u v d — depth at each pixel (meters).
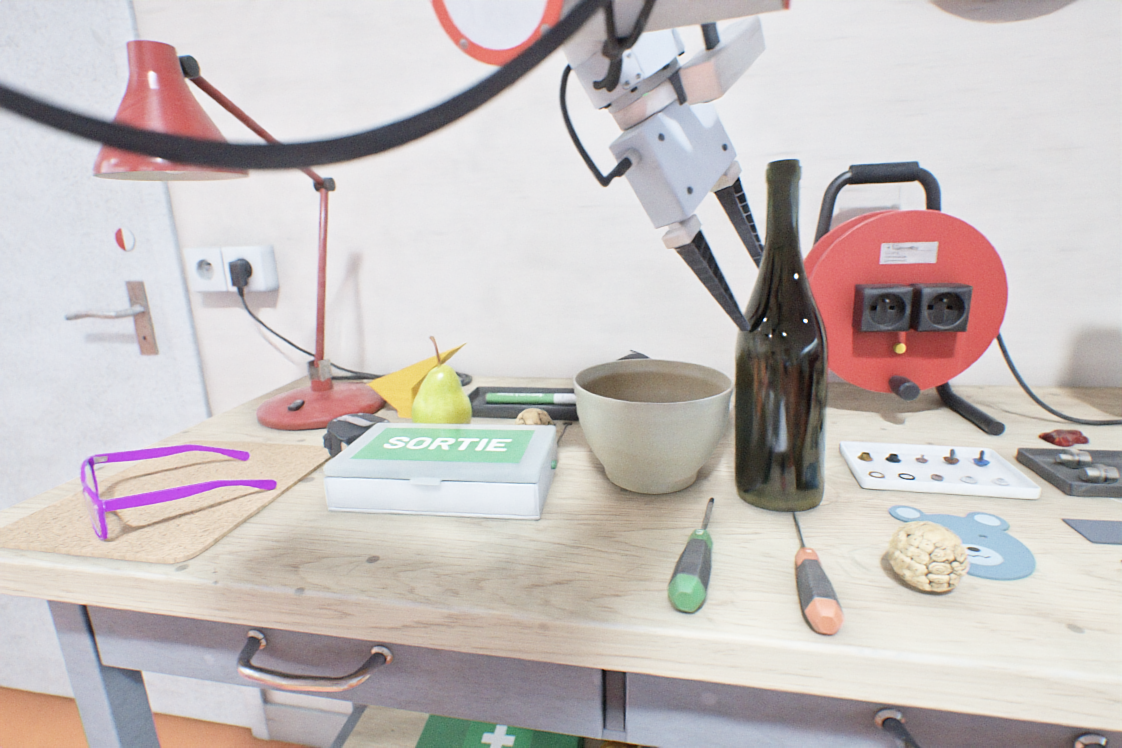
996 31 0.750
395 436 0.606
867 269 0.684
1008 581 0.411
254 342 1.095
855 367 0.713
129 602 0.472
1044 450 0.594
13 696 1.489
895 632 0.367
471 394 0.850
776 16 0.796
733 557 0.453
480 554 0.471
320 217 0.847
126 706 0.620
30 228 1.139
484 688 0.489
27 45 1.043
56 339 1.194
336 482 0.541
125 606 0.474
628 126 0.438
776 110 0.823
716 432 0.535
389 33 0.907
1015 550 0.443
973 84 0.769
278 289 1.057
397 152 0.950
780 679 0.368
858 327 0.675
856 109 0.803
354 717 1.113
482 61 0.325
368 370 1.059
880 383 0.711
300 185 0.999
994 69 0.760
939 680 0.346
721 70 0.366
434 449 0.567
